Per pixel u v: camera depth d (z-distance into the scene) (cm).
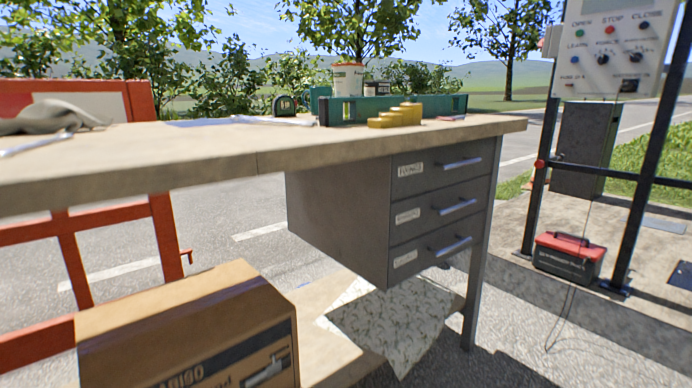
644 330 120.7
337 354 98.6
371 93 128.0
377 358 97.1
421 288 130.9
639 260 156.7
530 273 150.2
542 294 147.7
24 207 33.4
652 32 104.7
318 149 54.2
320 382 89.2
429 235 90.1
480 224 107.1
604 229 191.4
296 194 111.7
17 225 98.6
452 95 104.1
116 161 40.7
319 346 101.8
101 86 102.5
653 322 118.2
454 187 92.3
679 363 114.6
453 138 77.2
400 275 86.0
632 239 126.4
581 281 135.5
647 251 165.3
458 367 118.3
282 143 53.7
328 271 181.6
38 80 93.6
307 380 89.9
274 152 49.3
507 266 158.4
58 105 67.9
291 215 117.8
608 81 115.7
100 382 59.2
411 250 86.5
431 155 82.3
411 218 83.2
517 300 155.5
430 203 86.9
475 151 94.7
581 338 131.6
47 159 42.3
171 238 126.1
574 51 121.8
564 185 252.7
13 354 104.5
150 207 119.7
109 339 69.4
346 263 95.5
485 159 99.3
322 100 74.6
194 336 70.1
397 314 115.8
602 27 114.2
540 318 143.2
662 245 171.4
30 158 43.0
